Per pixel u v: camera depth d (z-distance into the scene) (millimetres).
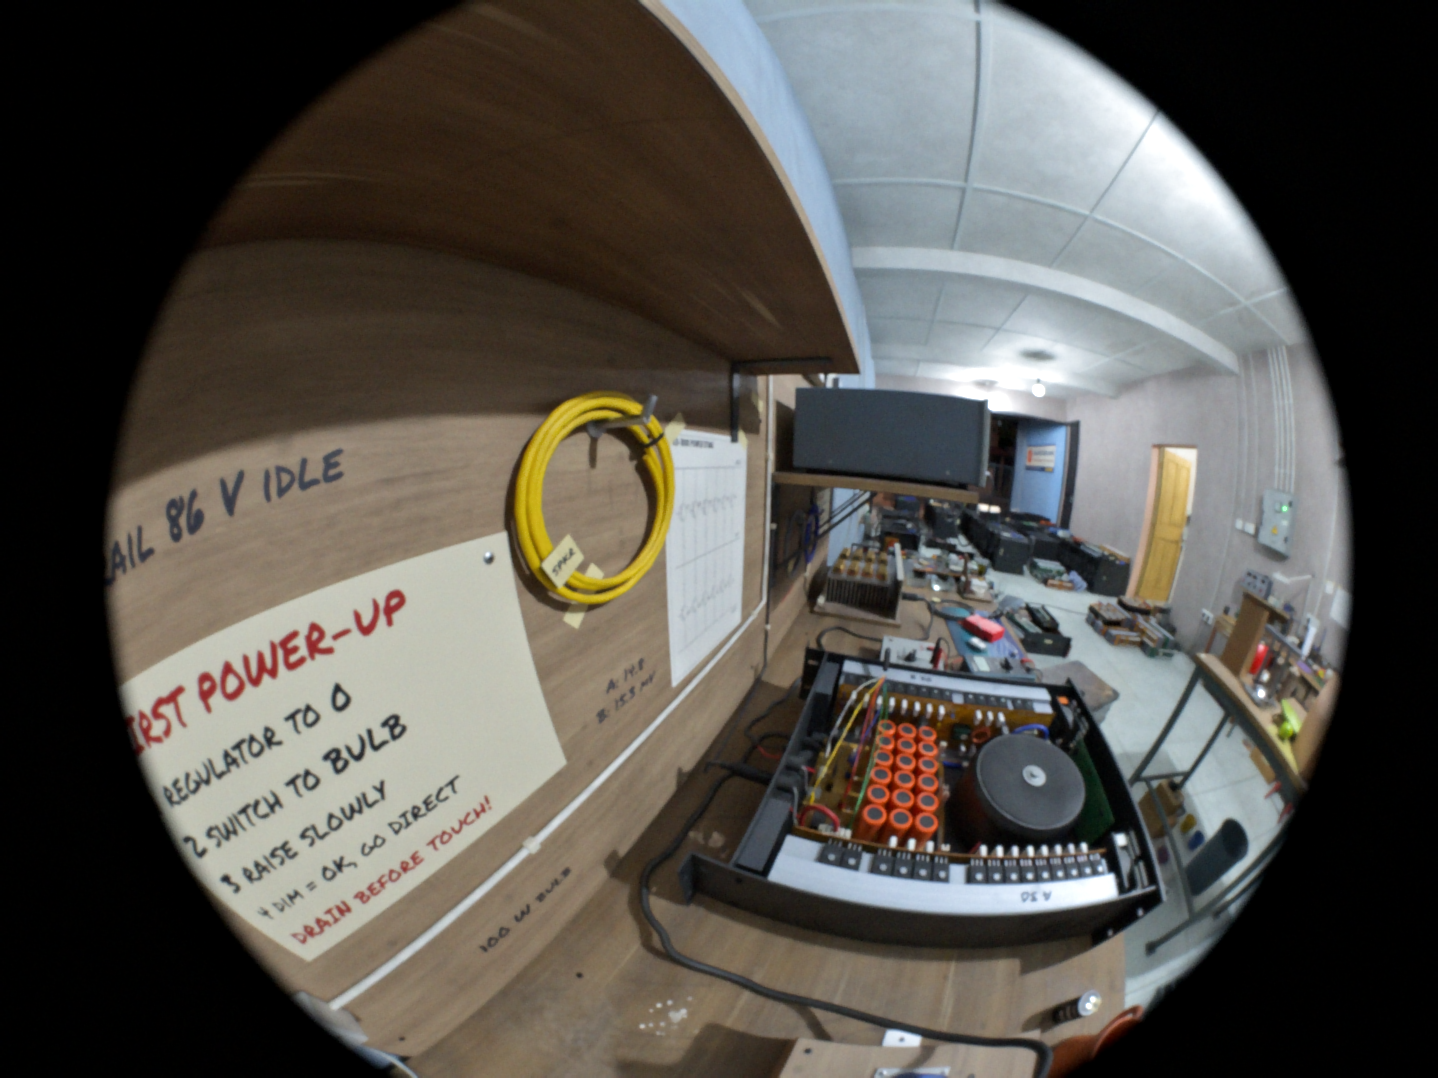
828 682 576
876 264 1952
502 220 96
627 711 341
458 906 125
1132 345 1596
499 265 137
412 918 87
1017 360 3457
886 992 148
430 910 105
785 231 136
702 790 481
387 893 80
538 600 229
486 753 183
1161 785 506
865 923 208
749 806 452
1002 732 438
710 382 405
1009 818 265
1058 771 300
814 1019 132
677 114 53
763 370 492
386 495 122
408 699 135
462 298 128
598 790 302
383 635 123
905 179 1045
